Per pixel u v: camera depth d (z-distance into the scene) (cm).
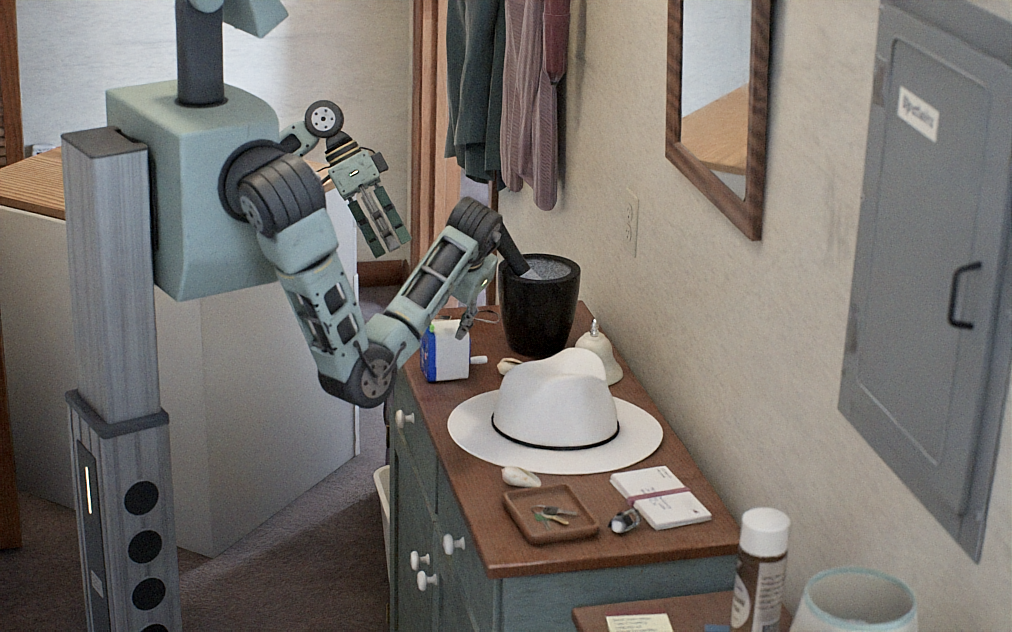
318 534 408.6
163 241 250.1
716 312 267.2
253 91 524.0
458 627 277.9
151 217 250.7
